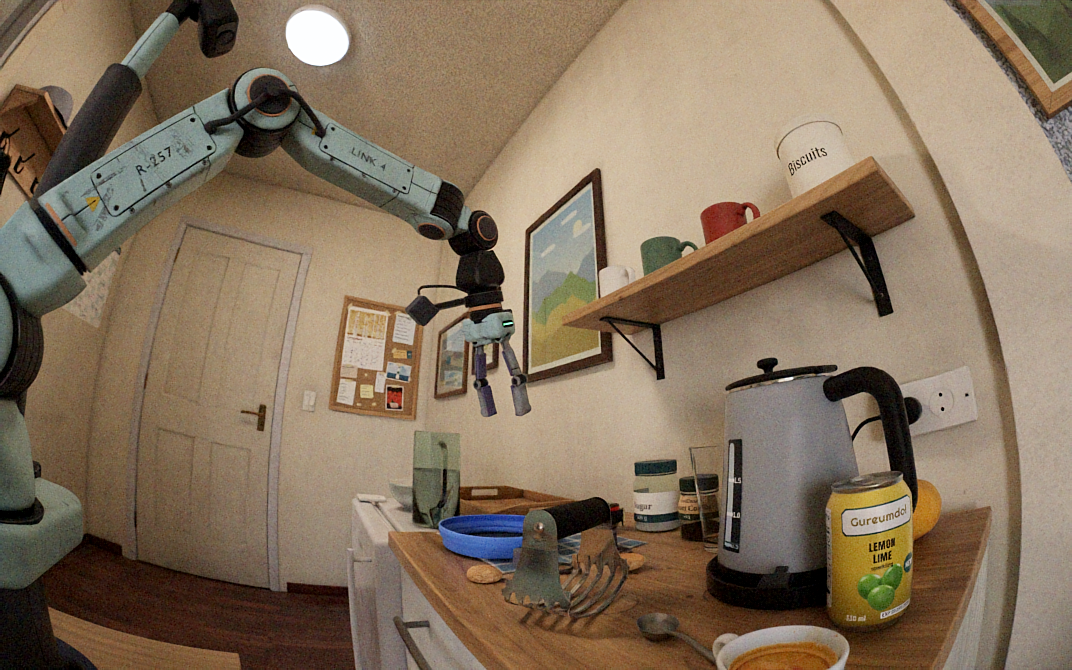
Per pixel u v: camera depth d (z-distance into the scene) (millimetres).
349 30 1381
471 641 232
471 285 454
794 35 716
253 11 1208
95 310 1229
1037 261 292
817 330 576
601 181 1233
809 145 507
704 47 955
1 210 495
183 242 1813
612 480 876
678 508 539
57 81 666
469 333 457
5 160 435
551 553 283
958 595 138
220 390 1684
